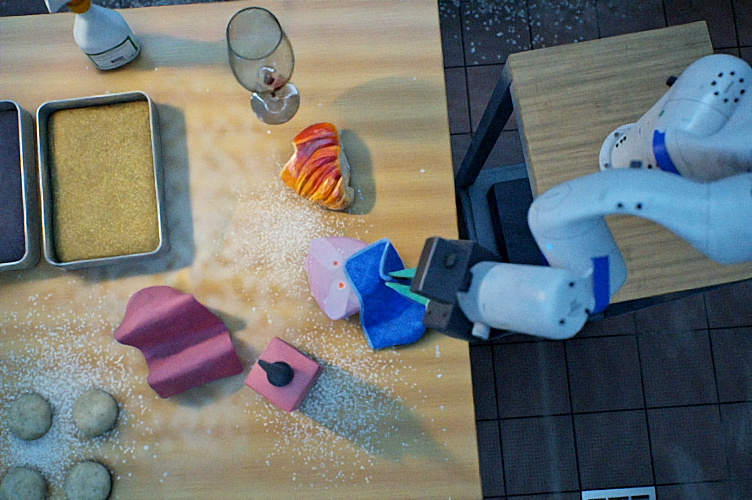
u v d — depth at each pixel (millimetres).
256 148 1209
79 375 1158
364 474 1132
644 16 2193
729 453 2006
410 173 1201
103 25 1120
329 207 1174
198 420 1146
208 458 1137
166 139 1213
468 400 1147
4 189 1174
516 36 2187
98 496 1109
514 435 2018
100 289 1177
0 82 1230
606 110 1248
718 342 2050
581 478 2000
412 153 1206
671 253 1211
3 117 1194
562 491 1997
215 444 1140
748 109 849
